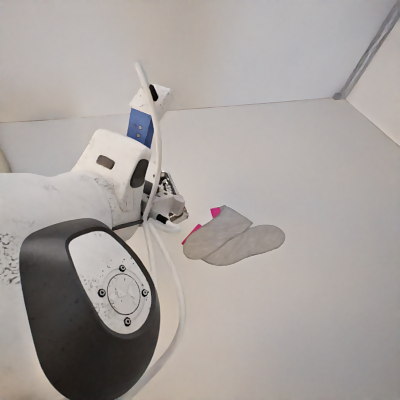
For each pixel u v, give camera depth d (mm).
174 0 495
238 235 443
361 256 425
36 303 111
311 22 582
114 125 653
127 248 161
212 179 534
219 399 297
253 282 390
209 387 304
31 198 144
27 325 109
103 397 114
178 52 578
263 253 423
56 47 525
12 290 113
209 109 718
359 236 451
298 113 717
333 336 345
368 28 623
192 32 548
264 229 452
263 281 391
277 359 325
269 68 656
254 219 469
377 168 572
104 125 652
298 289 385
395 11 590
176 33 544
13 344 106
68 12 482
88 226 150
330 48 644
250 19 550
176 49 571
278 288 385
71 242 133
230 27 555
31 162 552
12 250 122
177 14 515
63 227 141
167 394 299
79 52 540
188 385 305
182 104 699
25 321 110
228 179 536
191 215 471
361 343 341
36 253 121
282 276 398
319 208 491
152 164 560
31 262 119
